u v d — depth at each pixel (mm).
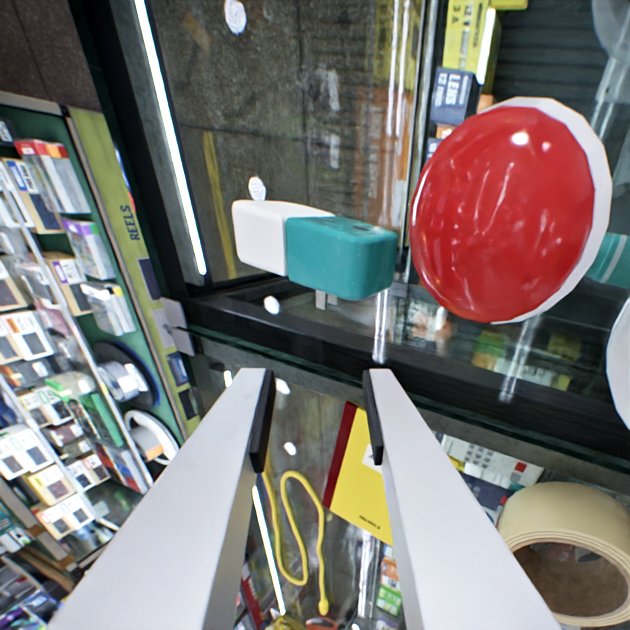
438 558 54
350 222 183
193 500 57
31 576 1407
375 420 82
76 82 1220
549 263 114
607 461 225
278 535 440
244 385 84
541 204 102
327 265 163
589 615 232
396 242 184
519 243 109
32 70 1262
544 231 106
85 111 966
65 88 1249
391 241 178
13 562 1393
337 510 357
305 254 164
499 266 115
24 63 1259
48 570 1371
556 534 204
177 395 1521
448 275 123
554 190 102
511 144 100
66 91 1254
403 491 64
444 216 113
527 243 109
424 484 66
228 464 64
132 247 1179
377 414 84
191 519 54
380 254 172
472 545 57
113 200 1089
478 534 59
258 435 73
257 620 2907
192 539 52
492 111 105
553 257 113
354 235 154
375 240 163
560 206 104
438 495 64
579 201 106
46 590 1384
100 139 1014
